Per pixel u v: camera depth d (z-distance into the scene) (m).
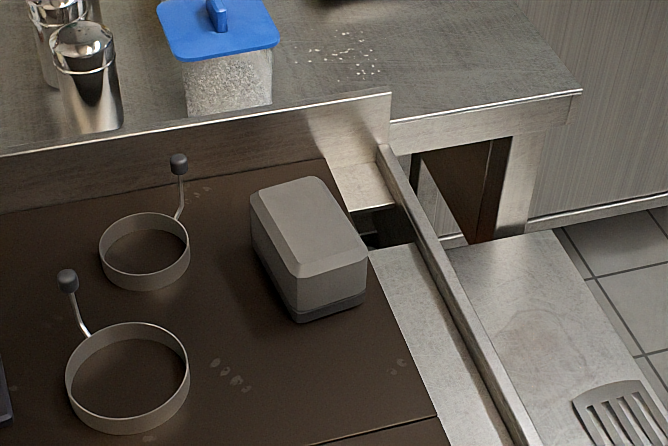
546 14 1.489
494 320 1.006
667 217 2.097
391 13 1.063
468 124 0.961
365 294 0.773
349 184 0.889
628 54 1.594
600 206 1.837
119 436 0.675
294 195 0.762
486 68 0.994
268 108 0.842
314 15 1.057
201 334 0.741
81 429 0.679
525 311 1.015
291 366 0.721
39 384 0.705
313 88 0.964
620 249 2.025
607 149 1.737
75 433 0.676
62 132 0.907
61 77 0.860
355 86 0.968
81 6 0.904
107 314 0.753
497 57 1.009
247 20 0.888
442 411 0.715
